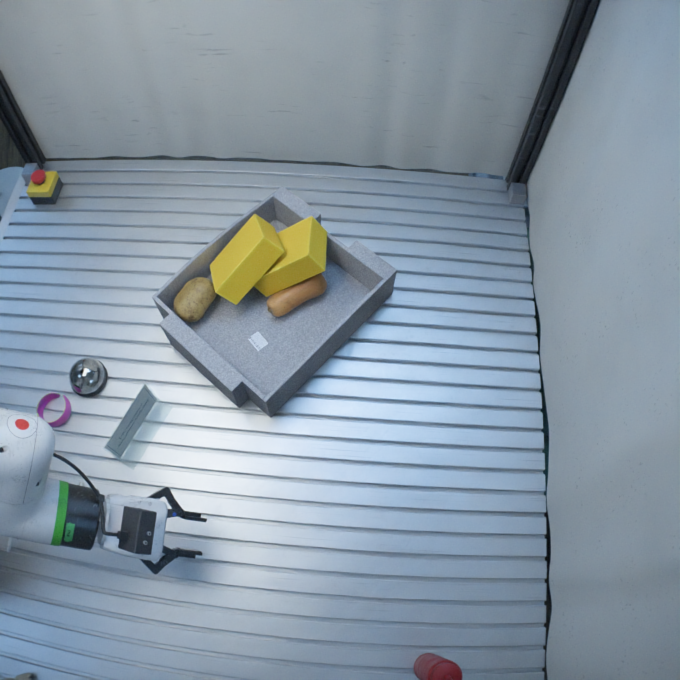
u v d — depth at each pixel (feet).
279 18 3.453
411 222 4.462
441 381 3.917
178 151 4.676
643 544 2.293
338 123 4.310
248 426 3.776
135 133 4.490
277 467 3.664
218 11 3.411
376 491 3.604
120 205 4.532
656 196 2.410
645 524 2.320
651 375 2.418
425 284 4.231
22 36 3.518
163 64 3.835
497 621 3.255
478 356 3.995
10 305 4.144
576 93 3.453
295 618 3.305
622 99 2.757
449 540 3.473
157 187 4.606
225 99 4.140
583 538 2.973
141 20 3.461
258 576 3.375
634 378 2.594
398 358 3.985
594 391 3.081
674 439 2.146
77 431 3.739
